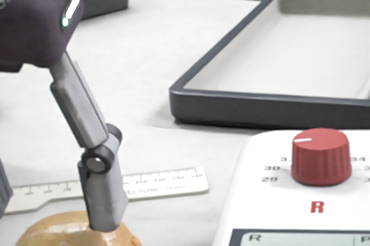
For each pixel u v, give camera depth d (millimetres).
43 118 669
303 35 775
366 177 423
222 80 694
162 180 563
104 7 882
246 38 756
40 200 550
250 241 379
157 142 619
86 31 847
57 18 338
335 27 788
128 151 609
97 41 819
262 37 776
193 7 891
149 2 917
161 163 590
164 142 618
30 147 625
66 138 635
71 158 605
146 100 687
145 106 676
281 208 403
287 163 441
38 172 590
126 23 860
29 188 565
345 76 685
